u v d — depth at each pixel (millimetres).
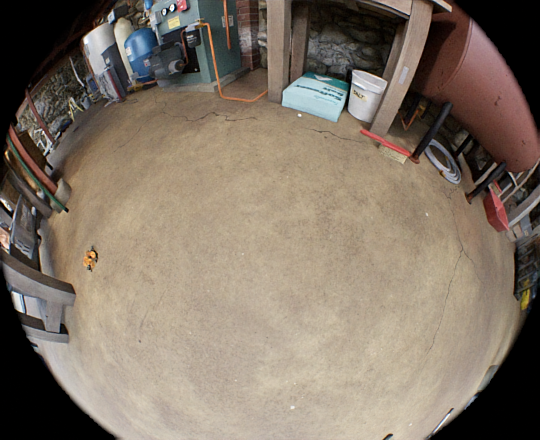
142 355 302
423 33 189
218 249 489
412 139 781
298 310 410
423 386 196
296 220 533
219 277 450
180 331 367
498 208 488
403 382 241
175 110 891
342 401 251
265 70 1193
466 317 294
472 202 576
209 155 668
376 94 627
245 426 207
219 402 257
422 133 839
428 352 279
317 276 453
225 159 654
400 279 431
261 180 603
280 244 497
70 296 302
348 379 294
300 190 584
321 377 308
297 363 335
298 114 794
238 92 955
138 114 949
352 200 567
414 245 482
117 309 365
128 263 450
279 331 382
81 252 443
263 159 651
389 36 514
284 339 371
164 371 289
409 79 411
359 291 426
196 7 416
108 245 474
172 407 211
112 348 281
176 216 538
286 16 412
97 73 899
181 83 1040
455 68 179
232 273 457
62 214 533
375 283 433
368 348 339
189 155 673
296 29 630
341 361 329
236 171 624
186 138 732
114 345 291
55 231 471
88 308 332
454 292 371
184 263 465
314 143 699
